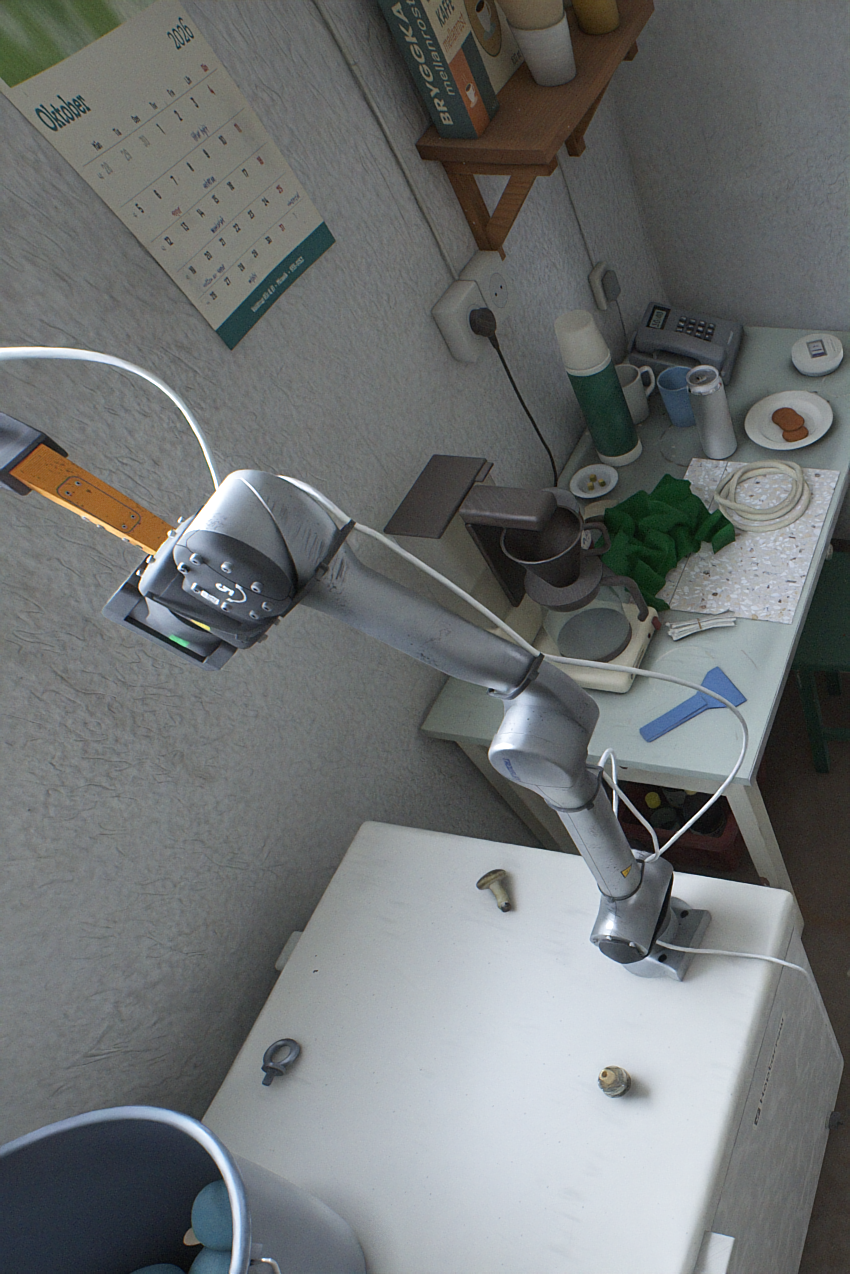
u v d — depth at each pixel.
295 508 0.546
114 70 0.944
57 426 0.889
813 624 1.860
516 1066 1.032
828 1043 1.572
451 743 1.548
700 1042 1.027
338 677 1.274
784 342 1.890
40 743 0.903
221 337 1.019
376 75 1.200
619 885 0.913
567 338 1.514
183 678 1.036
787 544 1.585
